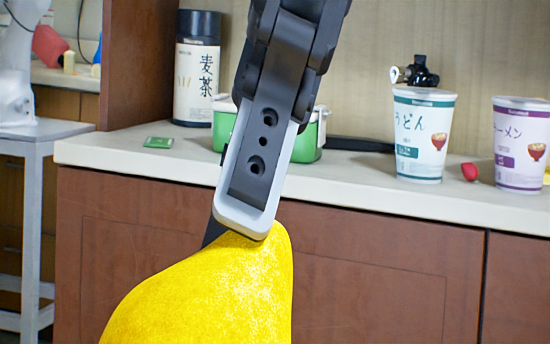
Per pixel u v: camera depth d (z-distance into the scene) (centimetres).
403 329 148.0
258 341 33.2
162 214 158.4
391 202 146.5
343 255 149.9
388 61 189.1
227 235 36.1
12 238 370.2
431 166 152.9
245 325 33.2
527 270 141.9
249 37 38.5
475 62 184.2
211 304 33.0
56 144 162.6
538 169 151.5
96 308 163.3
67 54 365.0
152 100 192.7
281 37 35.1
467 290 144.7
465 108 185.5
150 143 165.0
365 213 148.4
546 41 180.1
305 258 151.6
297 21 35.3
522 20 181.0
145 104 189.8
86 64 410.1
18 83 331.3
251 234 35.2
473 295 144.5
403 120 152.8
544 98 181.0
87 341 164.3
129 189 159.8
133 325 32.9
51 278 366.6
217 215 35.1
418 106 151.0
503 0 181.7
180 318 32.5
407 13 187.2
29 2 326.7
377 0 188.7
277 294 35.2
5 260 371.9
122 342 32.8
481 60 183.8
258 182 34.9
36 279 320.3
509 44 182.1
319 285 151.3
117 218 160.9
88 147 160.9
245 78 36.4
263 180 34.9
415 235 146.4
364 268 149.0
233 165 35.7
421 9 186.4
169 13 197.0
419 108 151.0
